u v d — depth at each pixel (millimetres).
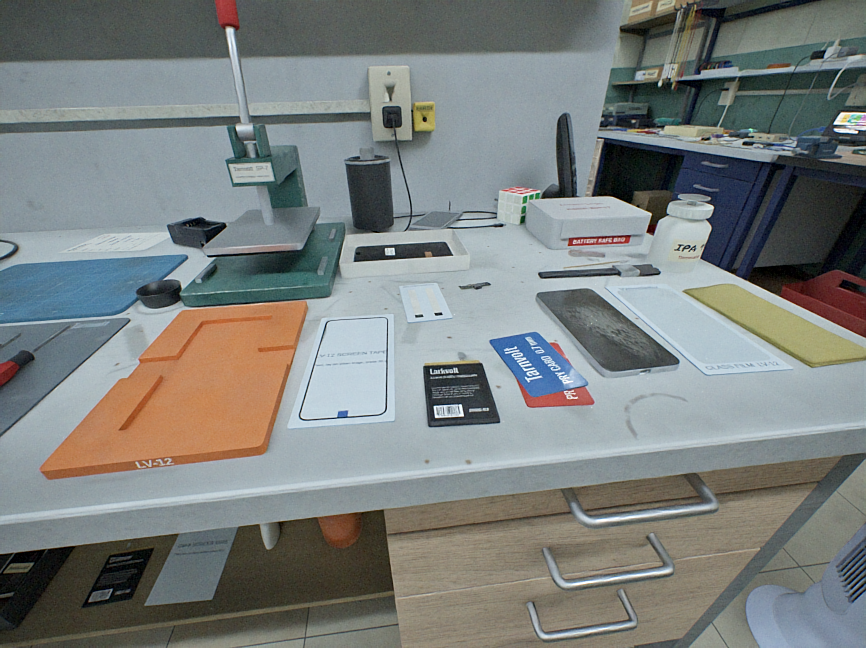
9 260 589
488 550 346
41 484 233
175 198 725
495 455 244
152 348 346
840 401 278
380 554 790
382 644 783
